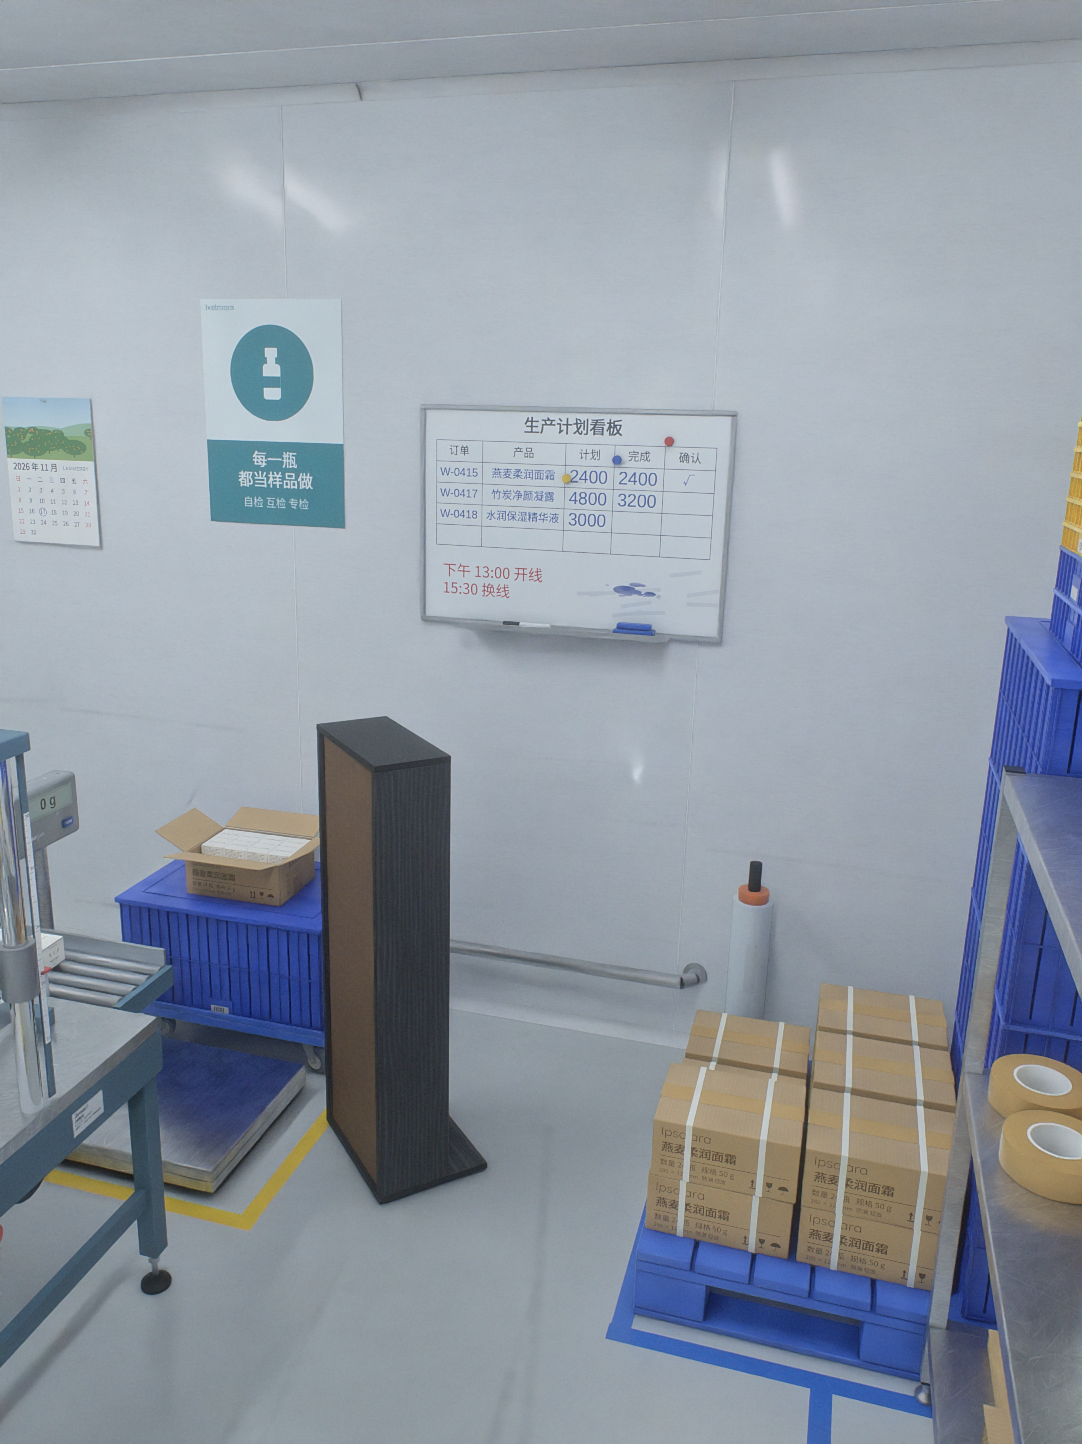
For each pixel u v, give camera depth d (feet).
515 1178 8.518
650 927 10.246
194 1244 7.766
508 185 9.032
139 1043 6.791
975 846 9.248
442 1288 7.429
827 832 9.569
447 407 9.555
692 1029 8.942
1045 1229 4.893
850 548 8.960
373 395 9.774
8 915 5.673
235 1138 8.491
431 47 8.159
